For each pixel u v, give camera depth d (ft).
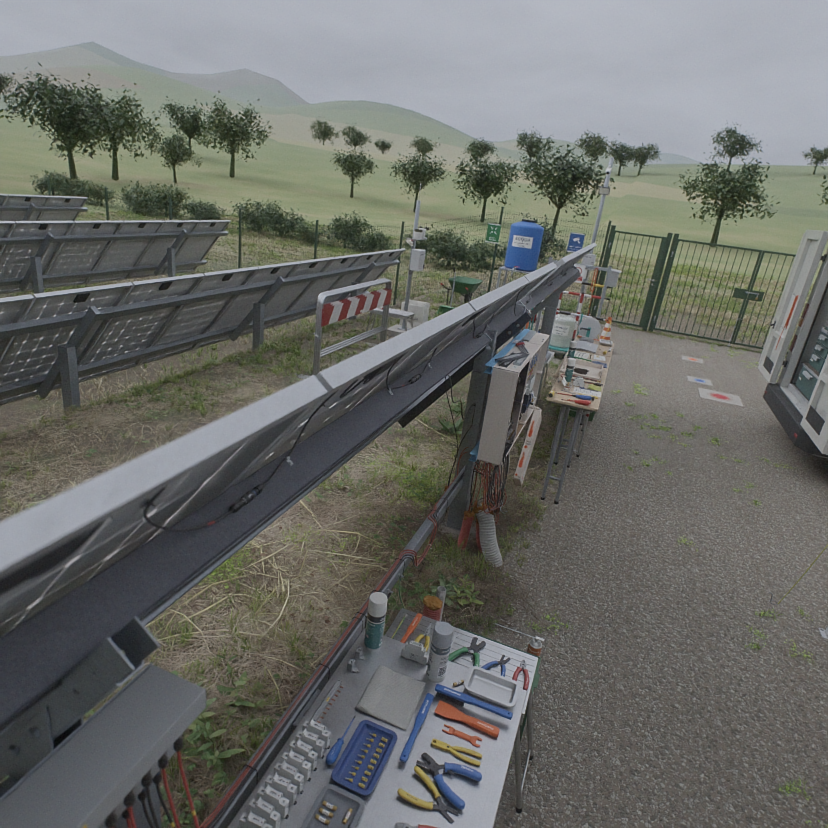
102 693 2.696
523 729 8.202
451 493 10.495
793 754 8.658
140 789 3.527
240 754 7.419
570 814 7.396
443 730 5.665
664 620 11.207
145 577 3.168
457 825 4.838
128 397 18.132
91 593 2.923
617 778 7.947
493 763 5.409
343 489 14.490
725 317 49.197
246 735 7.751
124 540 3.552
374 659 6.421
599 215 37.372
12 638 2.577
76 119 157.142
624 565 12.808
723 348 37.287
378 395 6.109
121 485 2.107
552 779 7.819
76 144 163.301
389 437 17.823
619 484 16.631
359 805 4.841
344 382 3.592
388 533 12.660
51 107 148.753
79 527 1.912
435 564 11.615
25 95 155.897
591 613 11.145
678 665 10.113
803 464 19.818
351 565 11.439
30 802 2.776
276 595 10.477
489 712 5.941
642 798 7.716
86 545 2.886
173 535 3.440
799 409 20.202
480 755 5.433
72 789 2.855
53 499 1.905
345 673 6.191
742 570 13.183
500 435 10.130
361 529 12.721
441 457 16.604
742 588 12.520
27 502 12.369
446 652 6.092
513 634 10.349
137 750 3.081
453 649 7.609
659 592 12.032
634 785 7.879
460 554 12.253
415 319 30.996
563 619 10.886
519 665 7.474
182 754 7.416
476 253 77.819
